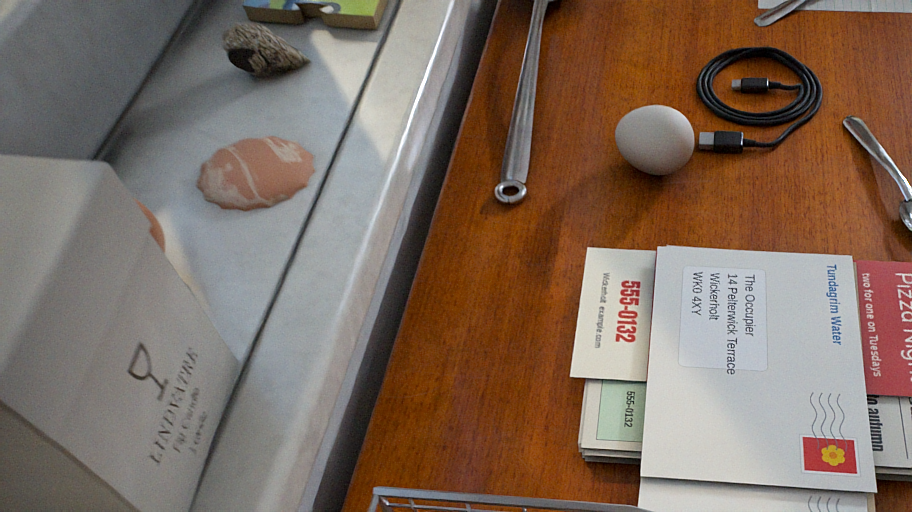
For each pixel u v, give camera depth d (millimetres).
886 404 426
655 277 466
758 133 565
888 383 431
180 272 369
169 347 290
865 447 402
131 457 267
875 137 562
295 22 473
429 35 471
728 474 394
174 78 446
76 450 242
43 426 227
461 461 420
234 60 433
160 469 283
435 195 595
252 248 377
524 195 526
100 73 412
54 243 238
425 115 450
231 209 391
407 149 425
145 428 275
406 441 427
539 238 510
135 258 269
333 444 442
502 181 531
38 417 226
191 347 304
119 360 262
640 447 412
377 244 391
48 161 257
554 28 636
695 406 416
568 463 419
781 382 424
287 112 432
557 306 479
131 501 267
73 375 239
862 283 470
